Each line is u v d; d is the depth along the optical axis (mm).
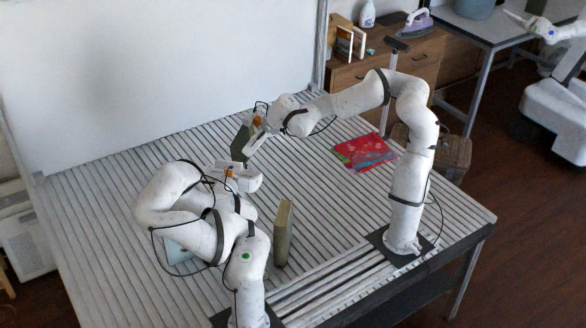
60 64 1875
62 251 1793
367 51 2813
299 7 2367
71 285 1666
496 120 3783
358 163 2198
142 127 2230
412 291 2255
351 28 2843
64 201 1975
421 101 1414
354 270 1697
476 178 3247
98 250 1786
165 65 2129
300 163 2201
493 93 4092
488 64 3114
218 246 1276
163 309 1604
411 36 3008
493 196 3117
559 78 3336
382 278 1704
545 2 3283
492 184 3205
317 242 1845
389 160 2227
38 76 1853
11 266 2593
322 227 1905
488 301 2506
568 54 3230
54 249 1784
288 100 1591
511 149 3503
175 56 2133
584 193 3162
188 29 2099
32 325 2330
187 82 2237
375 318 2140
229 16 2178
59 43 1832
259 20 2278
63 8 1775
